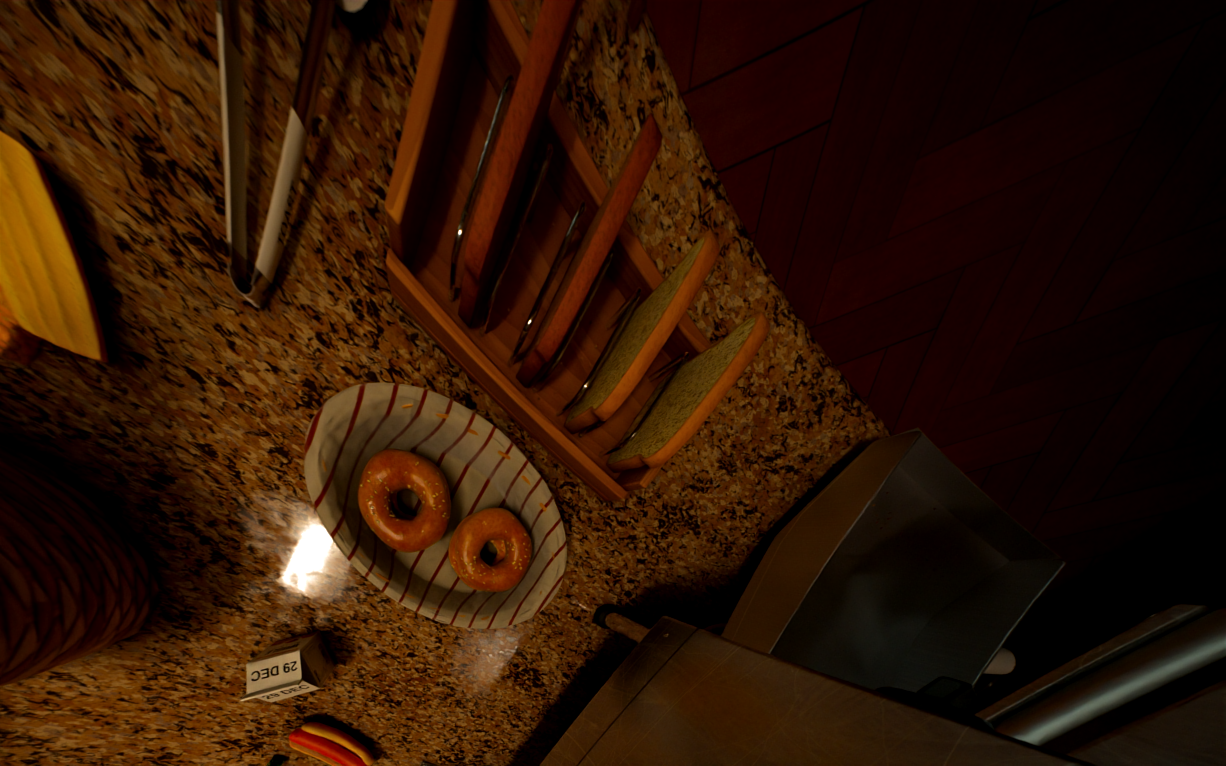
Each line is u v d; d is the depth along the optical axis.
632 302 0.322
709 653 0.309
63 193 0.315
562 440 0.375
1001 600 0.520
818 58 1.087
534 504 0.371
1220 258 1.431
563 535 0.379
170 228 0.323
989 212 1.269
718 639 0.309
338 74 0.313
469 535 0.362
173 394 0.352
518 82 0.236
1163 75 1.245
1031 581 0.514
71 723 0.449
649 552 0.486
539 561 0.411
